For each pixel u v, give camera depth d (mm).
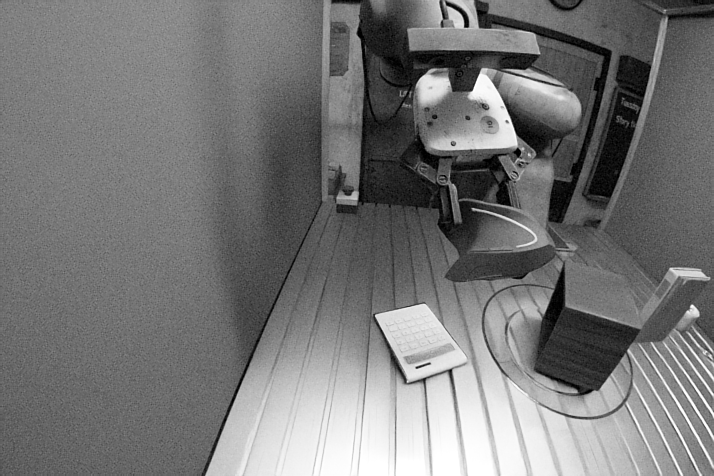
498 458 297
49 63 91
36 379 96
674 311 384
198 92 242
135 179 181
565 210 1791
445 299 580
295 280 615
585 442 293
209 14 224
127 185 173
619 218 832
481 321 481
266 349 451
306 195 755
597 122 1443
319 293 583
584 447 287
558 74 1350
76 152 124
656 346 425
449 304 567
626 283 364
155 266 213
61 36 92
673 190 582
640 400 334
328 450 315
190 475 240
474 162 281
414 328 493
